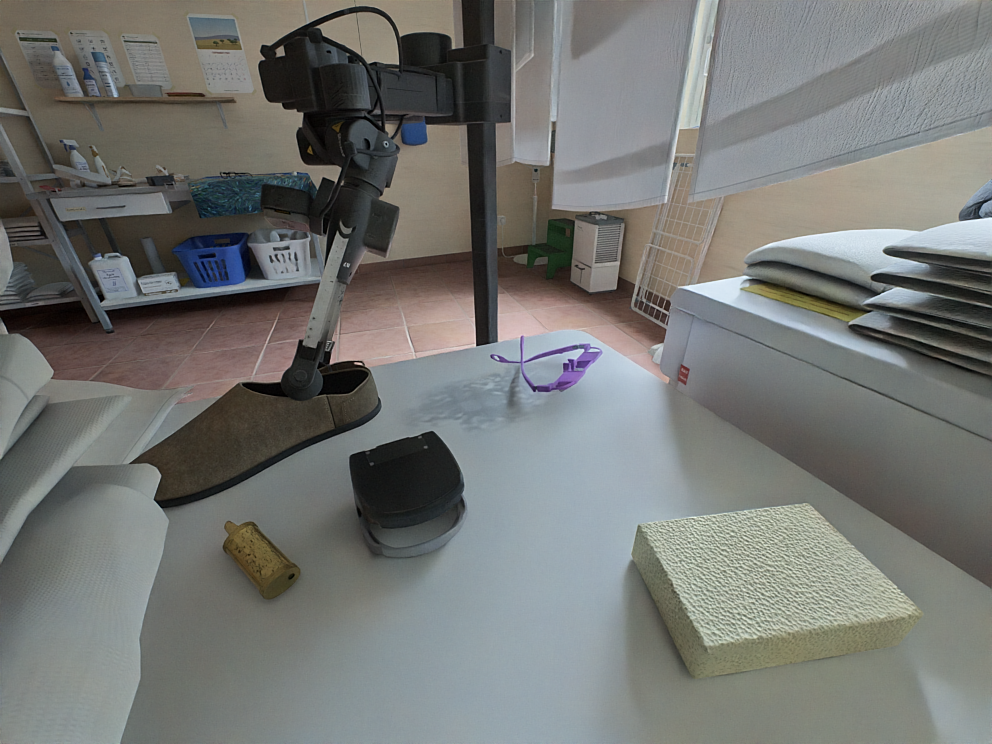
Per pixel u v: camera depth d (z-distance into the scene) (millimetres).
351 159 428
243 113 3053
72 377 2209
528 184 4092
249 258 3276
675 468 410
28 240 2599
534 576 312
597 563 320
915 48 368
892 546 326
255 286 2951
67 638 111
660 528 303
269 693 248
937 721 227
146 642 276
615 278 3134
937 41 354
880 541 330
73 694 104
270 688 251
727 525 304
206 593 306
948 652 258
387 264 3924
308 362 416
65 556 144
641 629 276
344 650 269
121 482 191
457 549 335
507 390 545
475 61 605
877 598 253
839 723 228
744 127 555
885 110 396
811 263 497
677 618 260
